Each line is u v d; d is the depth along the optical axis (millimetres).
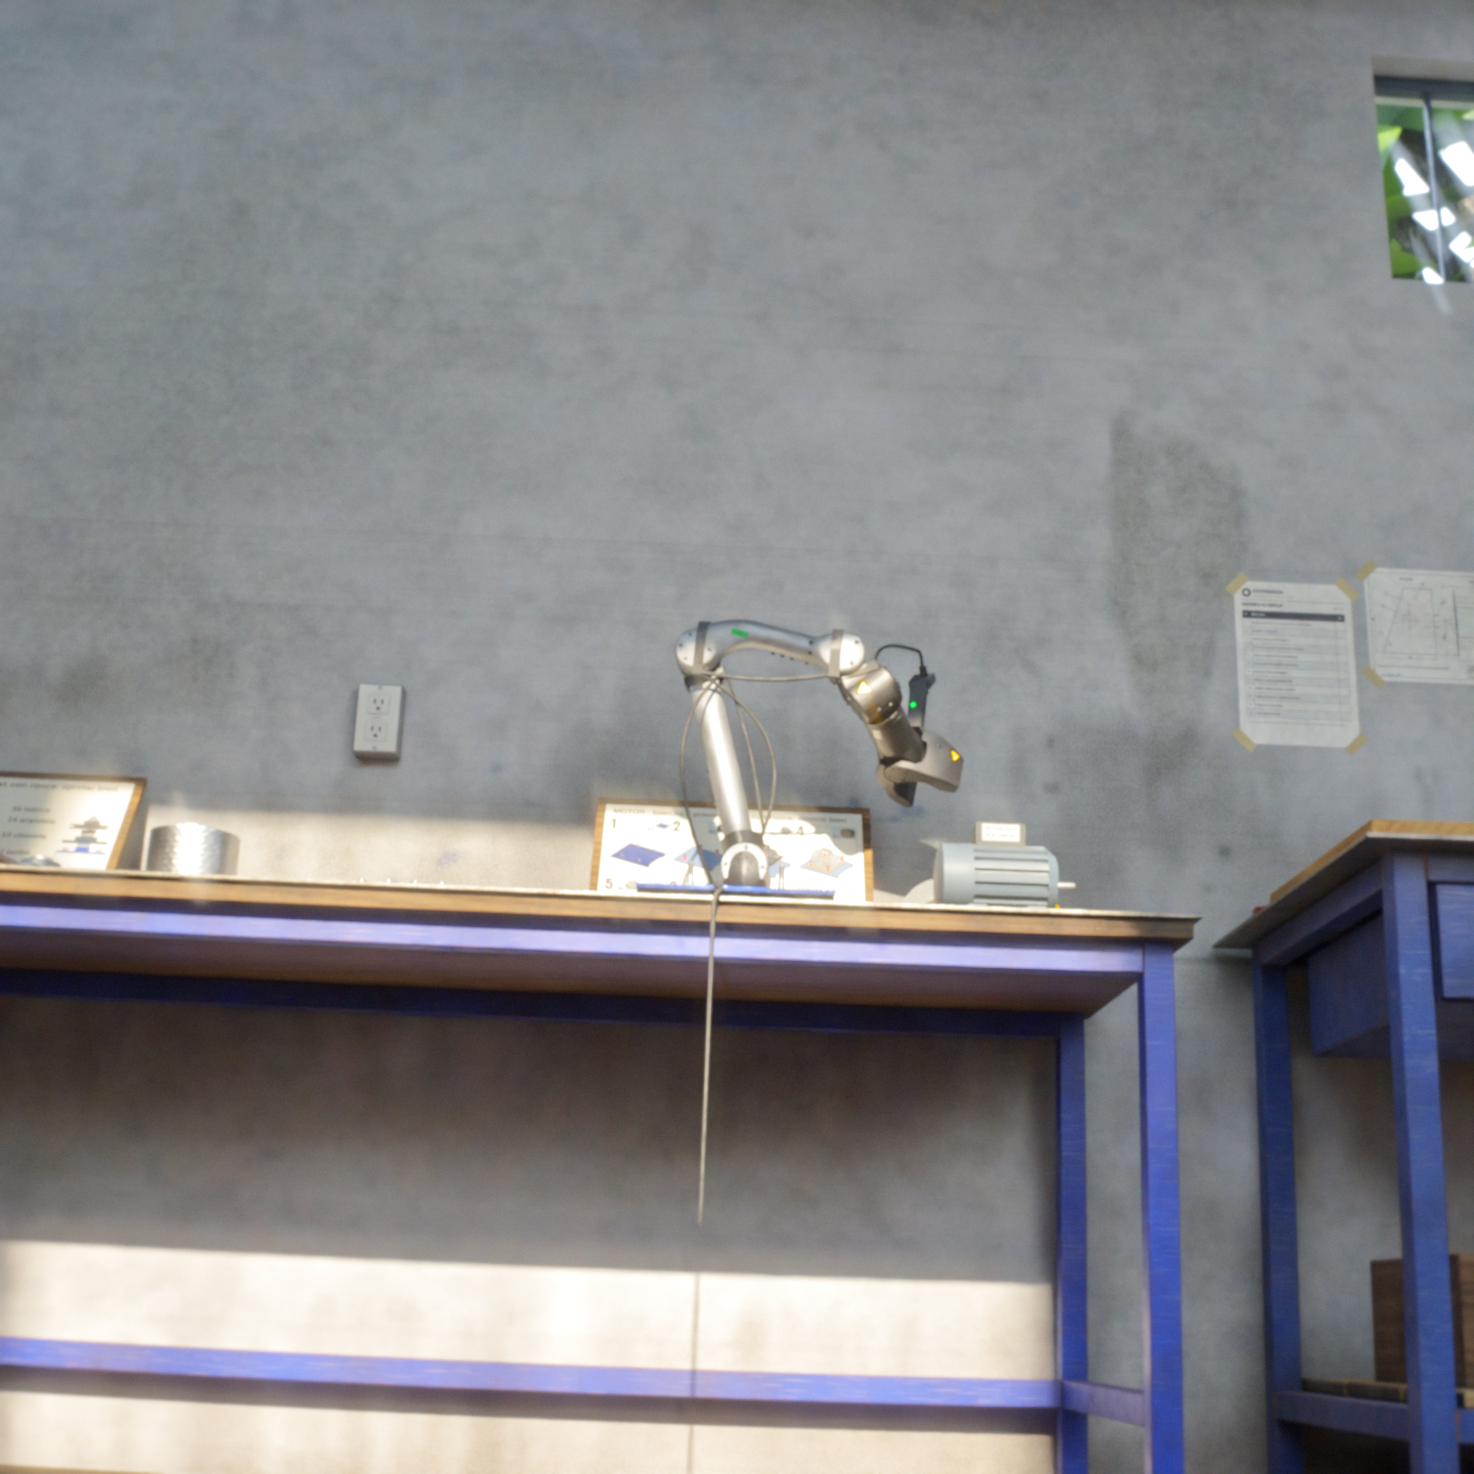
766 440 3340
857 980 2755
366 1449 2819
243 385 3345
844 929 2402
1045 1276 2923
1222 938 3019
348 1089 2982
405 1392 2846
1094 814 3151
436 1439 2827
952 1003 2924
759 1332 2887
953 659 3226
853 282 3440
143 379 3344
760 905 2386
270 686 3179
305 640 3205
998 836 2555
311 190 3468
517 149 3505
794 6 3619
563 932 2400
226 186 3466
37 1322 2860
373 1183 2939
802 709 3192
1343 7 3658
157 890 2371
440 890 2382
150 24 3569
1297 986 3072
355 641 3207
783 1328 2890
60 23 3566
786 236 3465
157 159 3480
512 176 3488
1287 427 3376
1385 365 3420
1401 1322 2564
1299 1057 3037
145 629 3203
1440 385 3411
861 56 3588
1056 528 3304
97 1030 2998
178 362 3355
